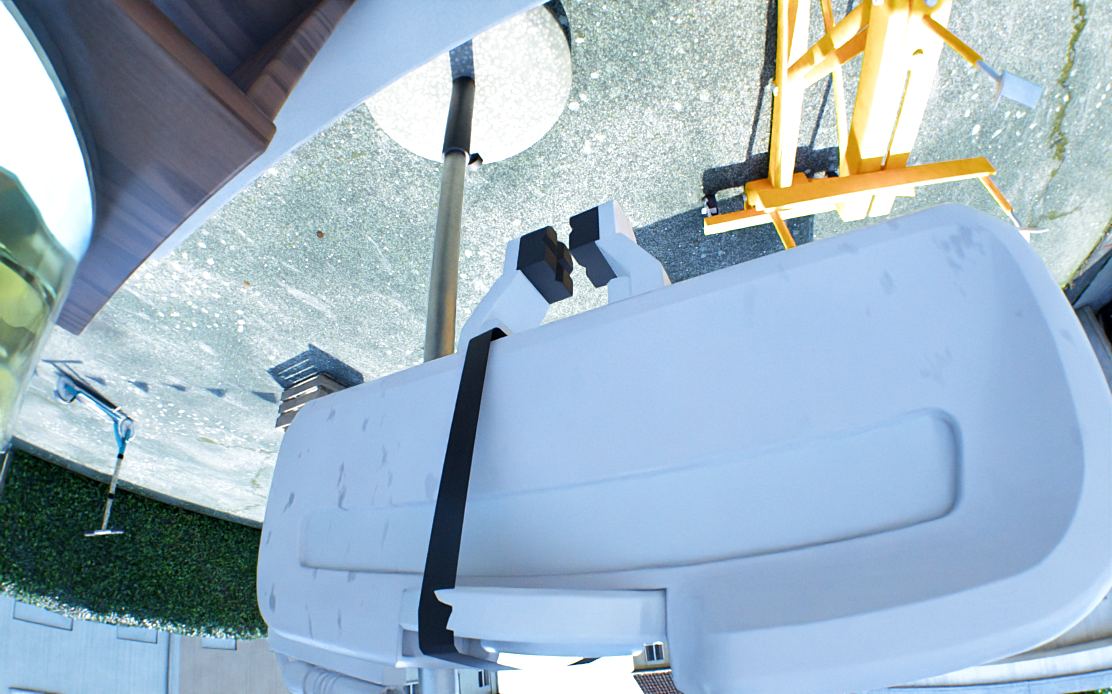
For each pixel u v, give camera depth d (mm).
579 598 58
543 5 793
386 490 100
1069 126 993
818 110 1075
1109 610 1567
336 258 1424
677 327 84
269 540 113
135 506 3903
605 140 1155
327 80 274
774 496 63
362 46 258
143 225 142
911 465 54
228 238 1273
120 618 3255
